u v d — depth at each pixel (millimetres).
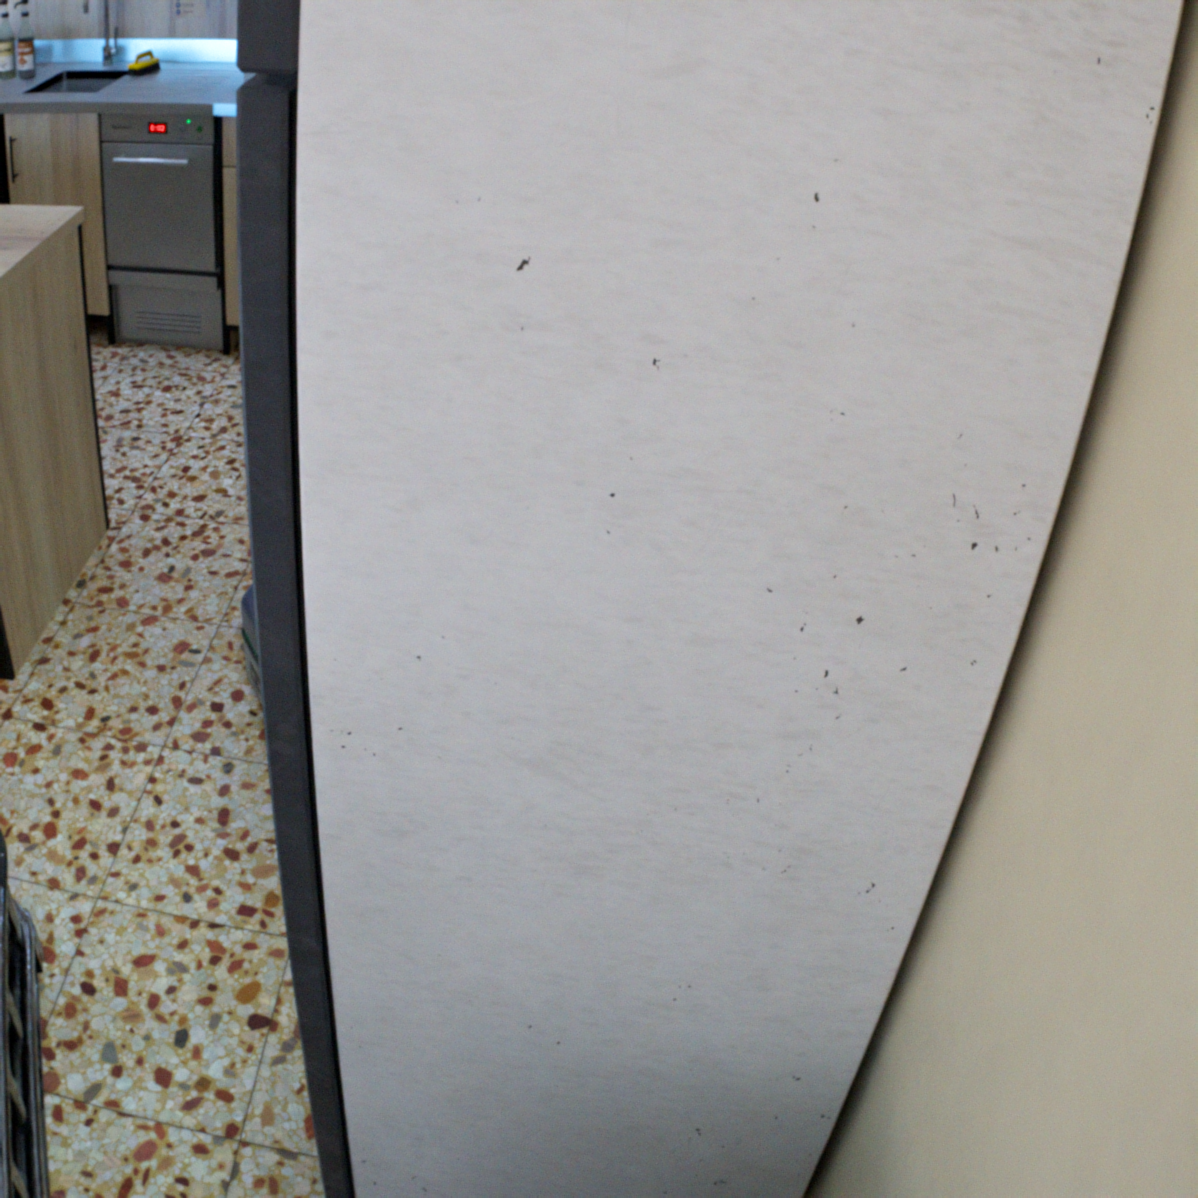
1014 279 745
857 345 777
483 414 816
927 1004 1074
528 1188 1345
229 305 4070
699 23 672
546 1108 1246
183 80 3918
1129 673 738
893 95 688
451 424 821
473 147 718
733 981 1116
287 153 729
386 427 824
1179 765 652
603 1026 1161
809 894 1049
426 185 732
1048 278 743
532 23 676
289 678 948
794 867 1031
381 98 702
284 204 746
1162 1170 583
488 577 886
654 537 862
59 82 4022
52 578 2882
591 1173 1318
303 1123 1923
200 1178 1797
